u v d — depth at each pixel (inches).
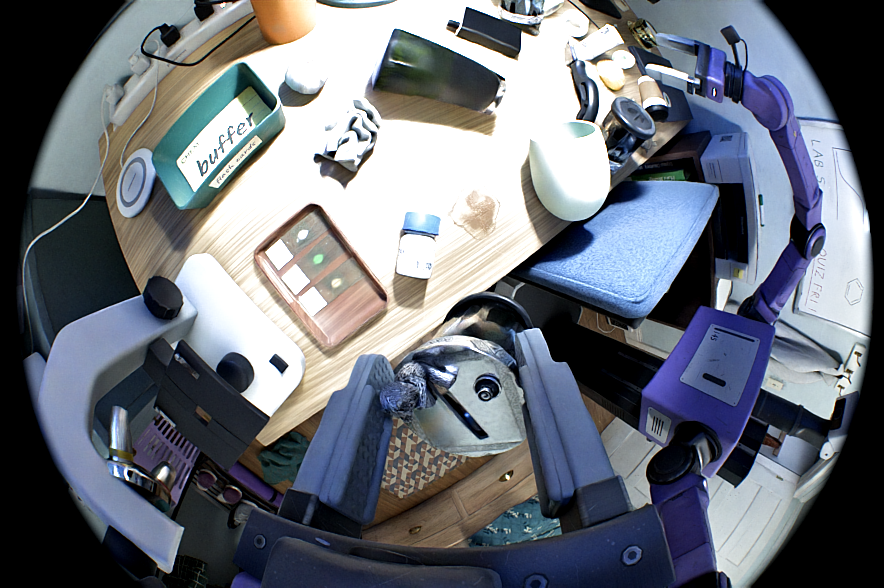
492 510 41.83
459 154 11.08
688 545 3.47
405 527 45.63
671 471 8.83
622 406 22.01
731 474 7.82
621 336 63.00
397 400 3.62
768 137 9.04
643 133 9.18
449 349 4.54
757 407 7.64
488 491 46.70
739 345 11.22
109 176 4.46
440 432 5.23
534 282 16.66
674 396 12.92
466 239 11.96
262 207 8.85
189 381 4.90
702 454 8.73
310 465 2.37
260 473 37.66
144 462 13.73
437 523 43.95
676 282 37.44
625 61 12.26
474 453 5.11
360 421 3.06
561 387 2.78
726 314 14.33
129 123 4.28
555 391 2.75
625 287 9.44
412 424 5.44
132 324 3.77
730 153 11.96
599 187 9.30
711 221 18.28
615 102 9.49
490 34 9.24
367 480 2.86
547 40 11.11
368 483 2.83
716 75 4.76
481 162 11.48
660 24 12.21
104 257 6.64
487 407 4.63
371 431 3.43
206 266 7.43
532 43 10.89
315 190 9.48
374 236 10.65
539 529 36.55
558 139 10.95
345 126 8.16
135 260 6.51
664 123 16.26
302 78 7.04
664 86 14.71
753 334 10.61
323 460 2.43
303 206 8.93
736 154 11.17
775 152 9.05
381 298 11.07
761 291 11.35
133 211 5.76
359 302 10.84
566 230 16.62
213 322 7.82
